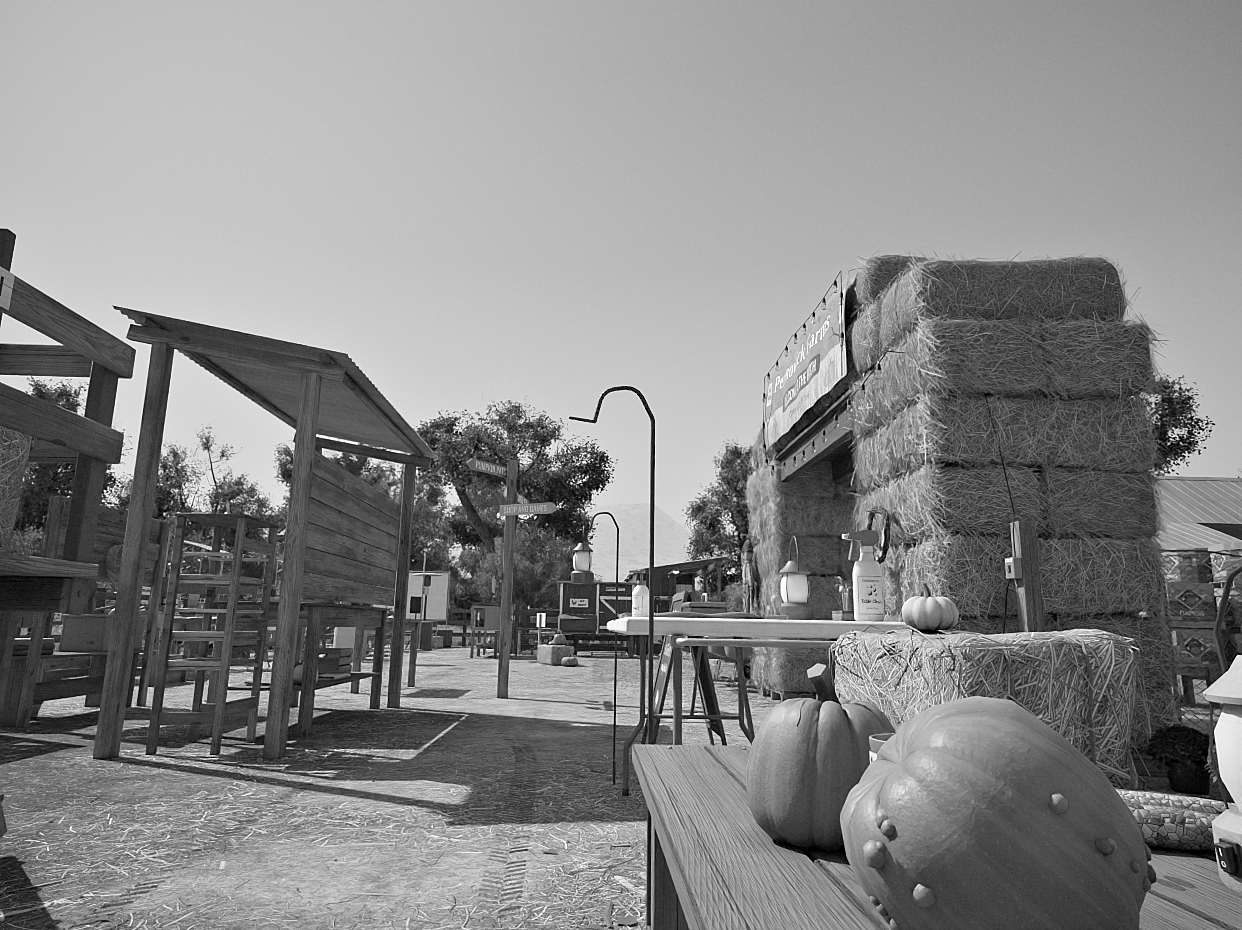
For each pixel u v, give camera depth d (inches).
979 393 188.29
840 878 28.81
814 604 324.19
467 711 271.12
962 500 182.44
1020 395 188.76
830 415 266.89
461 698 318.14
